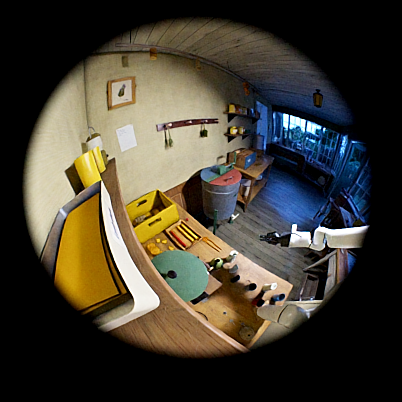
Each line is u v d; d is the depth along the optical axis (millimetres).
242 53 361
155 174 1063
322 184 1831
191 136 1149
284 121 2504
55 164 92
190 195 1543
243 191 1928
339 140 917
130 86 463
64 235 61
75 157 224
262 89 1333
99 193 156
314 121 1462
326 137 1348
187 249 669
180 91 782
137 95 564
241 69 727
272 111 2645
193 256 334
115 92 412
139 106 640
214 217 1263
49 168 69
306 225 1293
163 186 1188
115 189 215
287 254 1019
